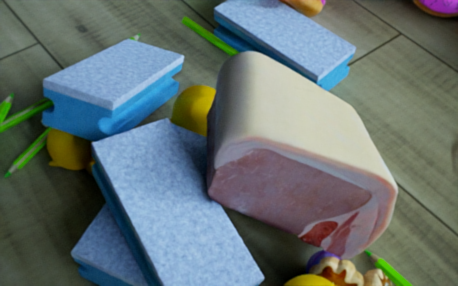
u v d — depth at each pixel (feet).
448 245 1.714
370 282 1.484
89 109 1.586
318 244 1.523
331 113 1.524
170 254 1.334
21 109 1.985
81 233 1.681
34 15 2.318
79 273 1.577
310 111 1.462
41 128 1.934
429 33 2.364
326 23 2.375
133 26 2.303
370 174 1.385
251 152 1.340
